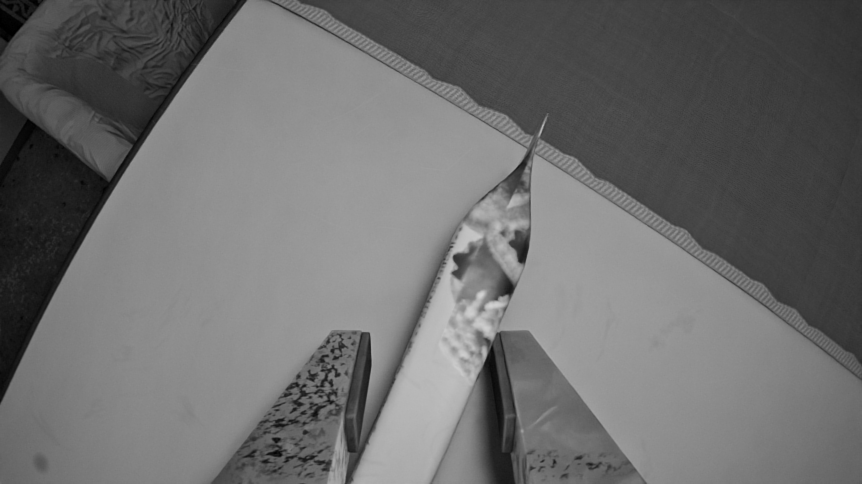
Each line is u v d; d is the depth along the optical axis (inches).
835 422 6.41
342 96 7.11
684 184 6.88
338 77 7.15
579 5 7.25
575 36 7.18
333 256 6.81
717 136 6.97
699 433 6.44
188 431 6.48
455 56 7.14
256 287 6.75
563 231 6.84
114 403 6.53
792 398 6.48
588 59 7.13
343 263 6.79
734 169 6.90
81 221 37.35
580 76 7.09
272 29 7.26
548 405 4.23
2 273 36.78
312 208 6.89
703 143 6.96
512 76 7.09
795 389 6.50
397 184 6.93
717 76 7.11
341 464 4.02
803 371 6.53
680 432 6.45
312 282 6.76
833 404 6.45
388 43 7.15
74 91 15.26
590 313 6.69
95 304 6.72
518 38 7.18
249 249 6.82
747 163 6.91
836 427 6.39
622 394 6.53
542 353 4.97
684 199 6.85
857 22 7.26
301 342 6.65
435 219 6.87
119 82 17.47
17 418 6.47
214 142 7.03
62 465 6.38
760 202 6.82
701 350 6.60
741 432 6.43
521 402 4.28
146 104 19.47
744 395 6.50
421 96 7.10
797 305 6.62
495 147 7.00
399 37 7.16
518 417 4.10
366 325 6.68
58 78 14.42
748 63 7.13
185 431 6.48
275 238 6.84
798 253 6.71
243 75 7.17
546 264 6.78
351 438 4.30
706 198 6.85
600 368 6.59
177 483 6.38
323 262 6.79
